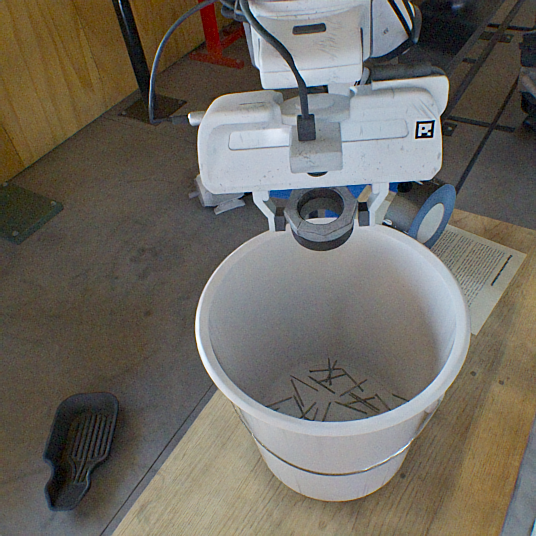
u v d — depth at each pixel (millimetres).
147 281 2193
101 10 2951
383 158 413
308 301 701
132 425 1740
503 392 726
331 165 346
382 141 406
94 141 3009
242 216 2422
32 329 2074
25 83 2700
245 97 418
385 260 618
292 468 578
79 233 2454
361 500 646
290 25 332
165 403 1785
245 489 669
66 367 1930
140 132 3027
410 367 674
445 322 545
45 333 2053
